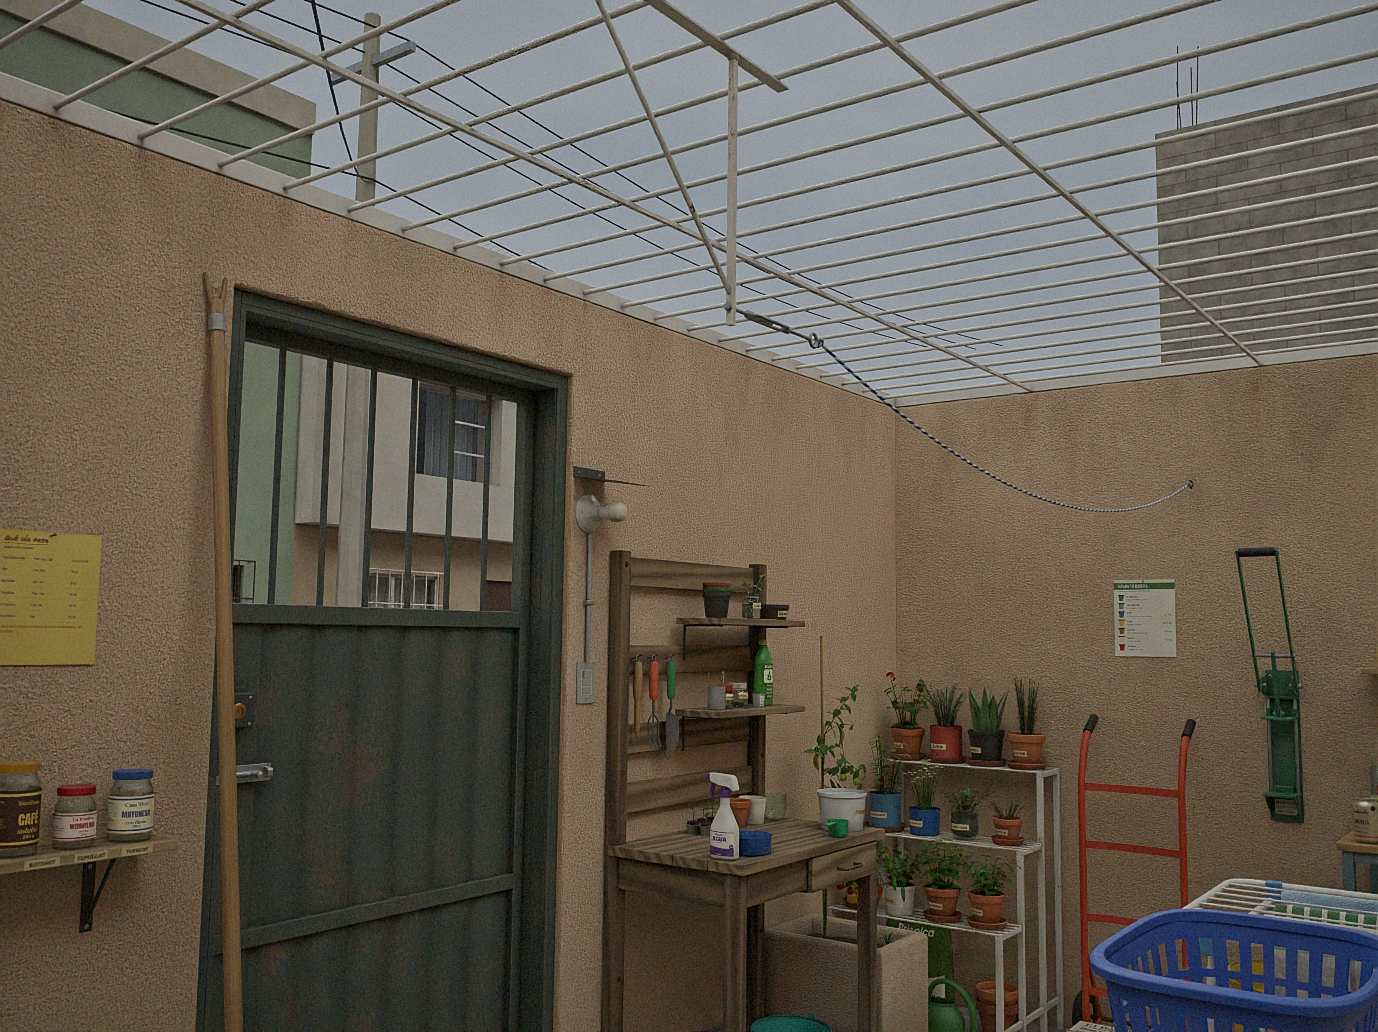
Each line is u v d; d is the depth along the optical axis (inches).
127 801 88.21
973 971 183.17
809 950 154.39
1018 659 183.33
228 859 91.10
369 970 115.09
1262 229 113.70
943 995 174.06
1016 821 167.98
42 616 87.56
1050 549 181.90
